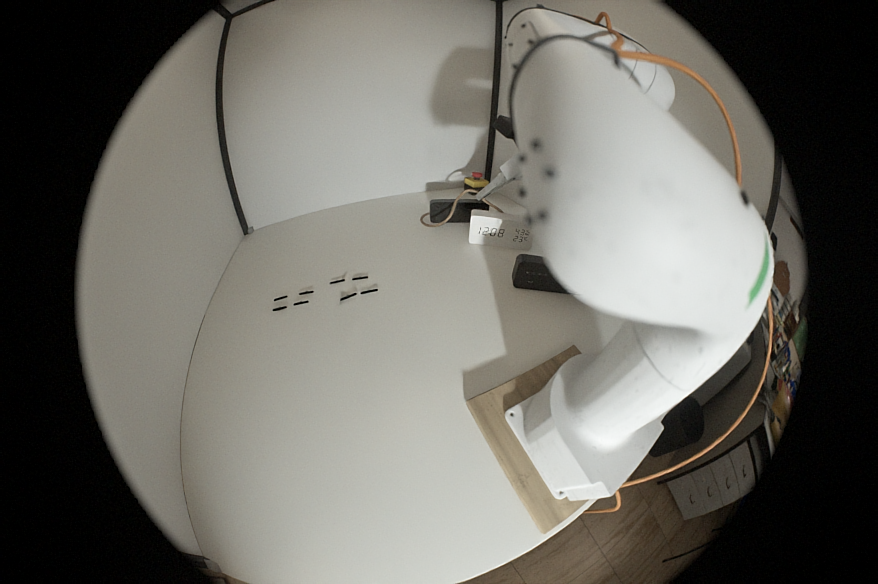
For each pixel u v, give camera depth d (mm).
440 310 373
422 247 513
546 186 58
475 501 171
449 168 799
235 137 389
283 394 244
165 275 200
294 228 603
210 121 268
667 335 84
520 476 183
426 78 531
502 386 266
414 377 284
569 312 376
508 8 317
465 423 240
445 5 316
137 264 116
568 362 206
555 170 52
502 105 639
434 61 491
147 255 144
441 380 282
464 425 239
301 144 528
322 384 265
